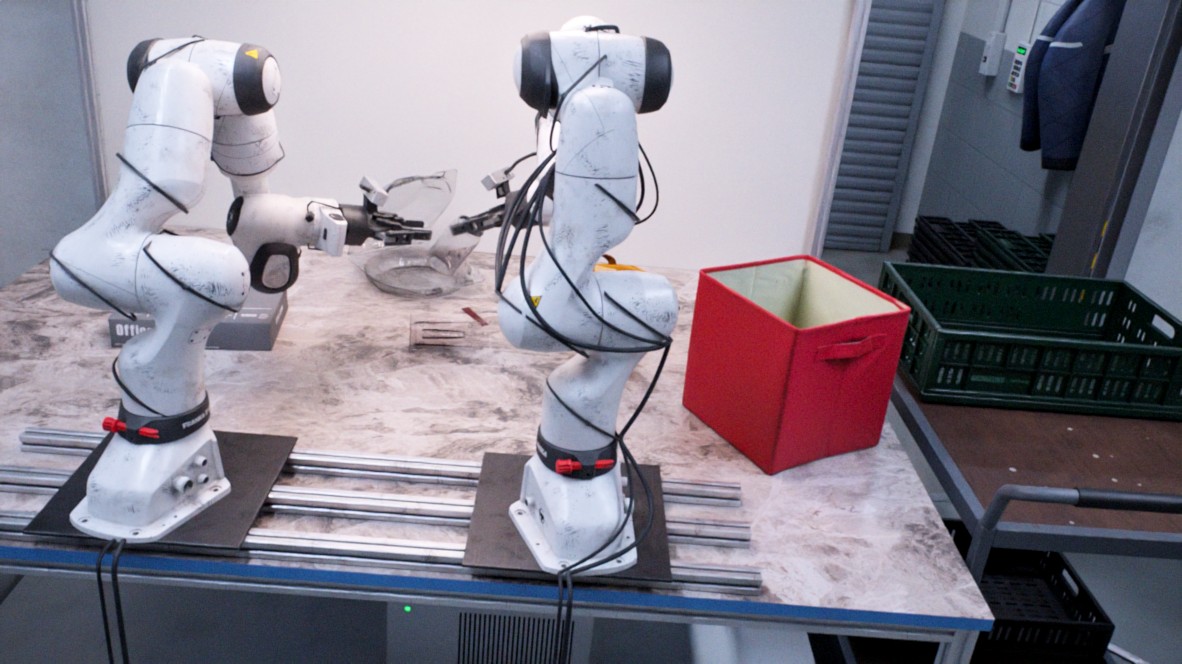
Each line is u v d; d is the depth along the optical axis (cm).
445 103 240.1
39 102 254.6
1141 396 205.8
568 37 129.5
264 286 172.1
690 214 251.7
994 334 198.6
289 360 192.4
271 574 137.8
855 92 530.8
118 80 238.0
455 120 241.8
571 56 128.2
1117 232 284.5
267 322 192.8
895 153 544.4
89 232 129.2
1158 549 166.2
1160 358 202.1
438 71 236.9
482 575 139.3
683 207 250.9
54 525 135.1
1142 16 269.5
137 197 129.7
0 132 257.7
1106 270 289.4
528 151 245.0
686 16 231.5
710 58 235.5
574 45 128.7
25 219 267.6
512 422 178.6
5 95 253.7
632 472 160.5
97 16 231.8
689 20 231.9
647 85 130.4
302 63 236.2
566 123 125.5
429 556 137.9
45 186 263.9
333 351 197.6
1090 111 374.4
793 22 232.0
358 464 157.2
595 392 135.5
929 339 204.9
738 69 236.6
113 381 179.0
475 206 251.0
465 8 230.9
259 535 138.7
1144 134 272.6
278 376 186.2
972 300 237.4
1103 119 285.0
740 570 141.0
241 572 137.6
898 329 171.1
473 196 249.9
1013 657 235.0
